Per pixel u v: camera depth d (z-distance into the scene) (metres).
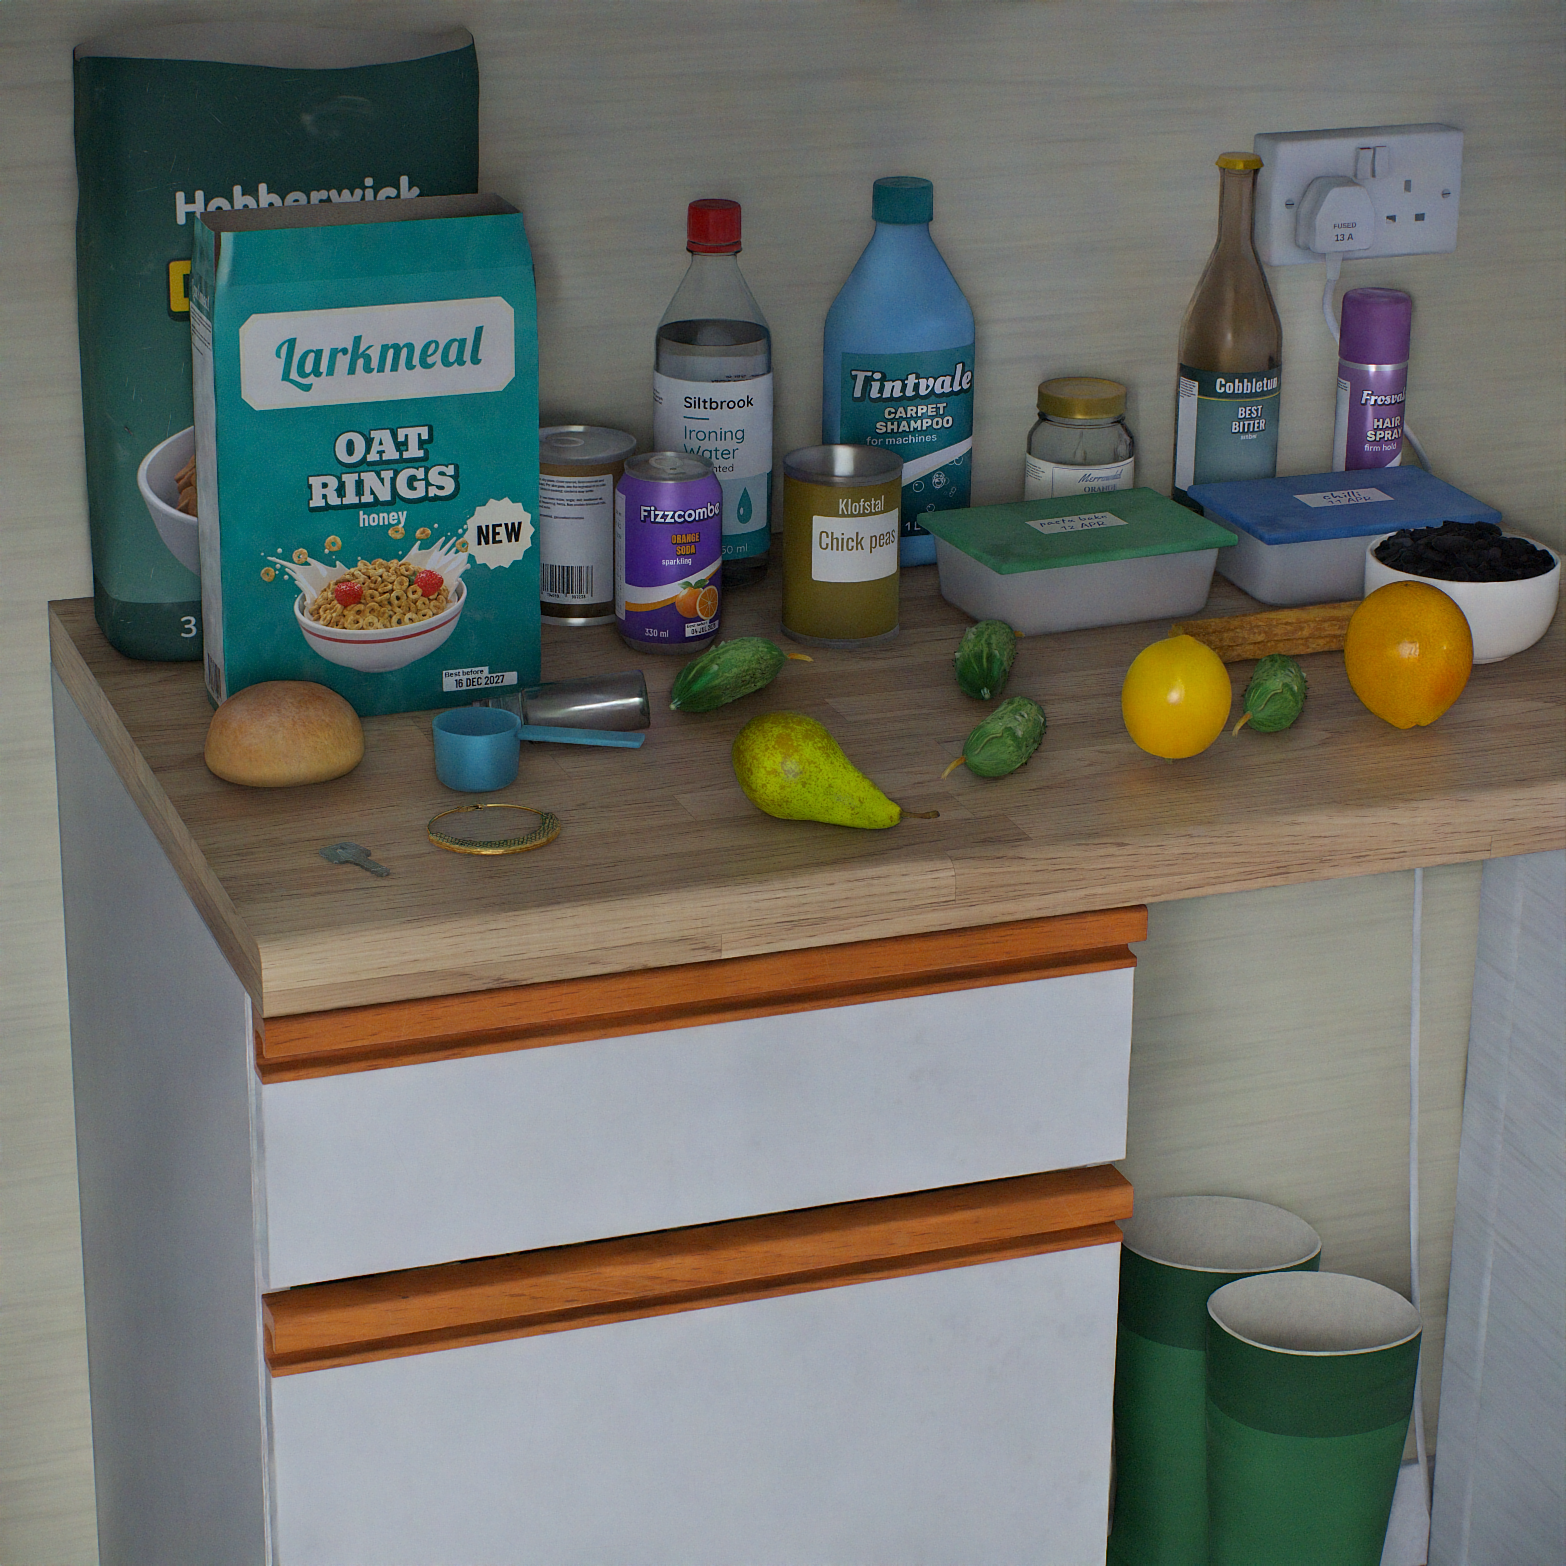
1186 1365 2.848
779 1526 2.268
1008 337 2.714
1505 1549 2.949
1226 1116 2.993
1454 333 2.834
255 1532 2.204
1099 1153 2.258
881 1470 2.280
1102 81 2.675
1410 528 2.557
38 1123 2.661
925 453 2.603
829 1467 2.267
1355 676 2.336
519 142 2.549
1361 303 2.650
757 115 2.598
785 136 2.610
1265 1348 2.707
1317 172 2.715
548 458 2.471
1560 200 2.828
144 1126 2.405
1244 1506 2.762
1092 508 2.572
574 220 2.579
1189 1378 2.851
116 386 2.362
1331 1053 3.007
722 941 2.105
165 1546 2.504
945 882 2.140
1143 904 2.203
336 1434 2.148
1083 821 2.199
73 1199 2.688
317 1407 2.138
